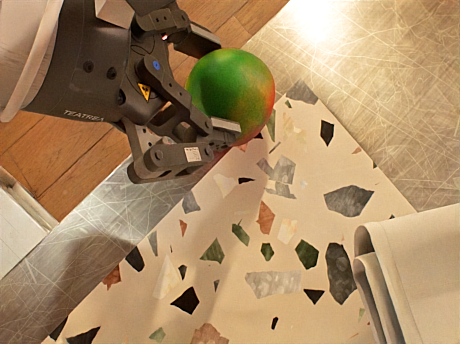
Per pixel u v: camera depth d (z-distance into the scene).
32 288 0.384
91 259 0.391
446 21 0.456
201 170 0.413
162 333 0.372
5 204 0.611
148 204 0.404
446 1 0.463
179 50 0.360
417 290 0.311
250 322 0.374
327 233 0.395
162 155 0.272
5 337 0.373
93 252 0.392
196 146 0.302
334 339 0.370
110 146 1.390
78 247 0.393
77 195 1.346
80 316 0.376
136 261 0.388
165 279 0.384
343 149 0.416
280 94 0.434
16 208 0.610
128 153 1.383
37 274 0.387
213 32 1.501
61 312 0.378
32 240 0.598
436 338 0.296
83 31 0.229
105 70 0.244
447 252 0.327
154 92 0.289
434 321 0.303
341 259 0.388
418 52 0.446
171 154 0.281
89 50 0.234
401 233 0.324
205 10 1.525
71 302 0.381
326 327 0.373
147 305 0.378
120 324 0.374
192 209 0.401
